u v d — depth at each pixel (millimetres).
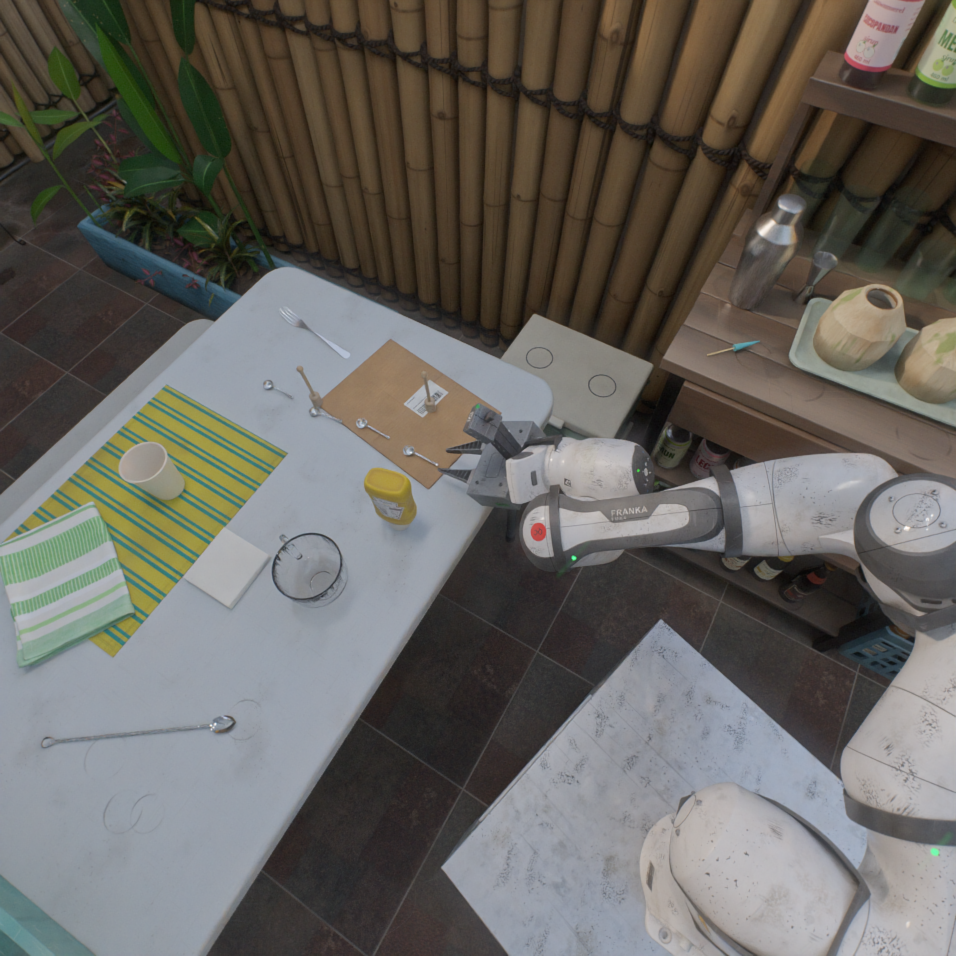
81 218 2521
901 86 874
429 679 1577
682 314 1533
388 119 1541
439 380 1127
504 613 1660
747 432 1031
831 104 868
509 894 737
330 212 1983
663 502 643
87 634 900
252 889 1358
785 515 598
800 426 964
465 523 987
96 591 929
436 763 1479
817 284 1089
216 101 1616
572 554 698
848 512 567
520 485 801
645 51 1086
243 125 1882
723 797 468
